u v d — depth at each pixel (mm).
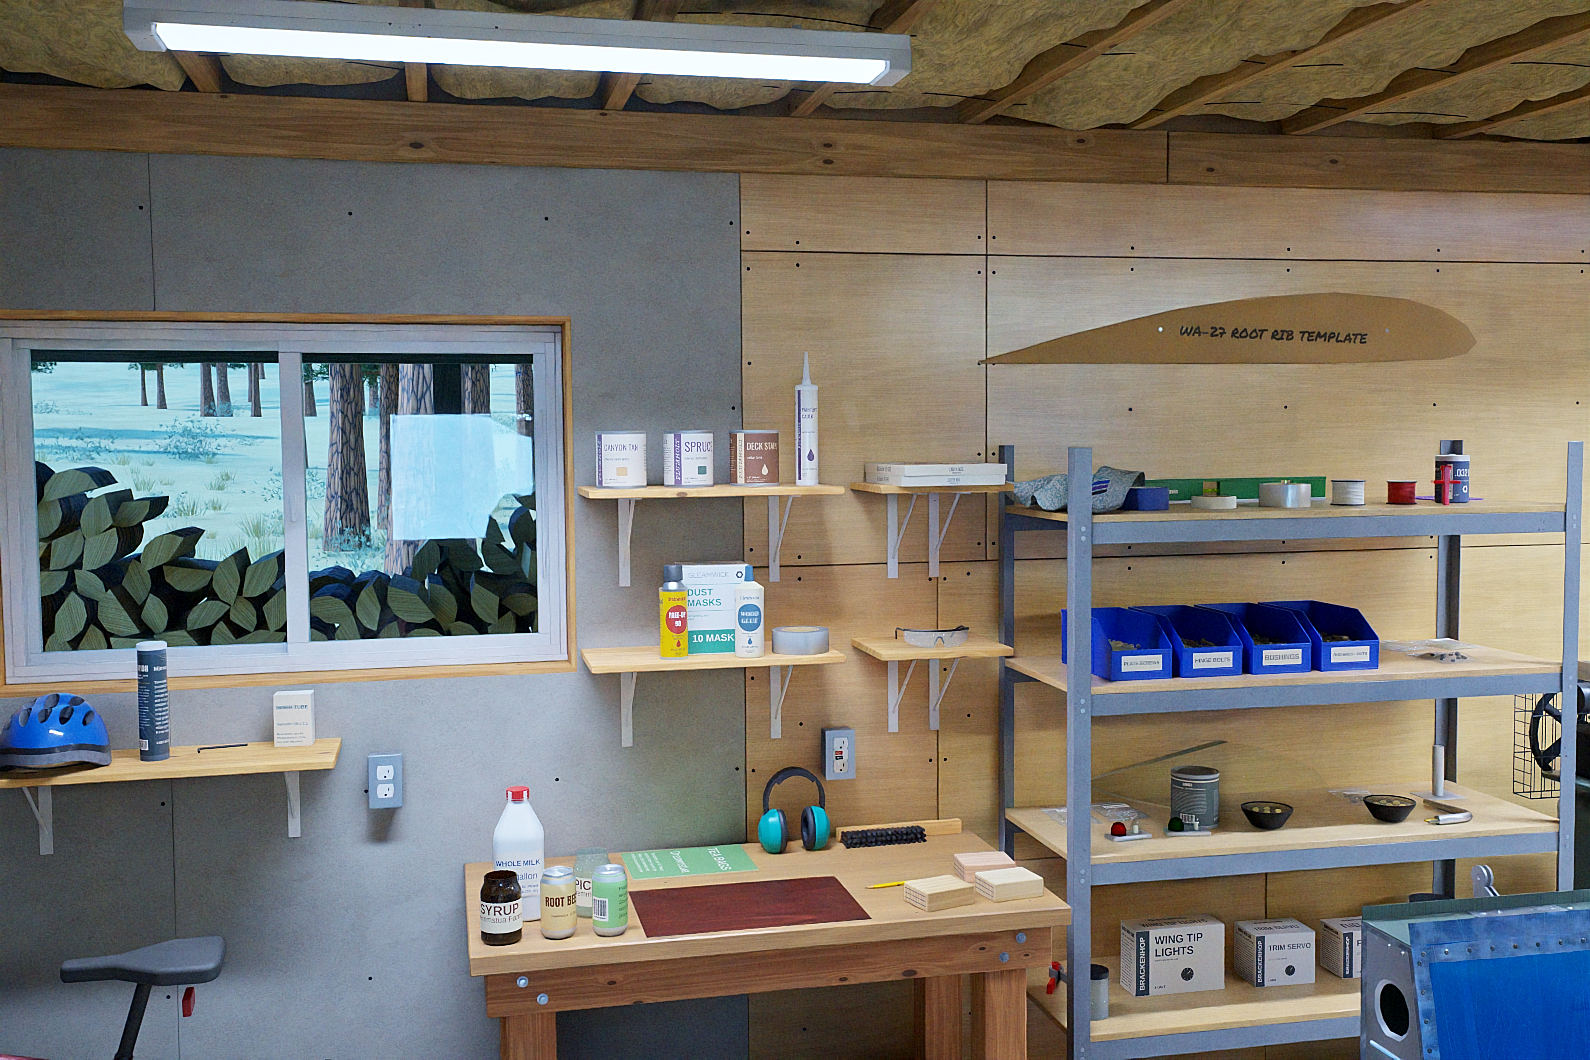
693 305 3463
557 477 3515
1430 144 3806
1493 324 3925
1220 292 3751
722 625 3356
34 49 2798
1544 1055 1817
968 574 3651
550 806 3463
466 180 3336
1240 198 3747
